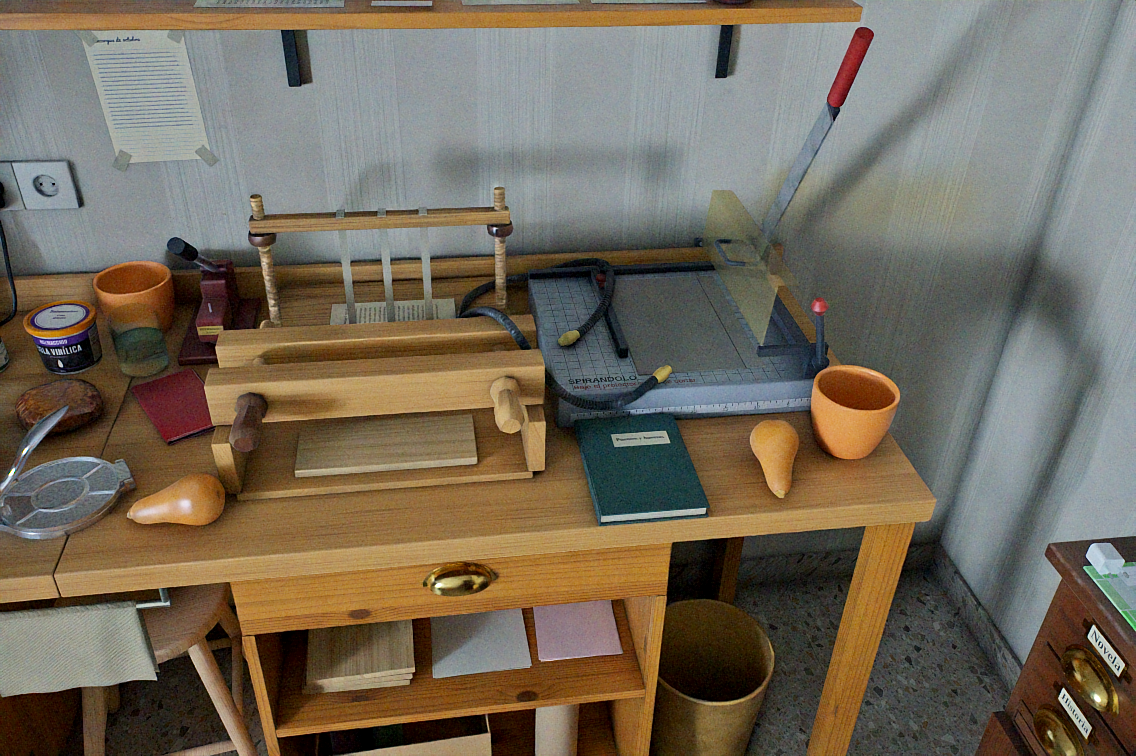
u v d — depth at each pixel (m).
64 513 1.257
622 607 1.717
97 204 1.639
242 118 1.594
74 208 1.638
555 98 1.651
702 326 1.588
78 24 1.287
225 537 1.242
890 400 1.396
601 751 1.897
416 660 1.610
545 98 1.648
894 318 2.017
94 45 1.501
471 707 1.536
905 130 1.781
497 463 1.360
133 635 1.296
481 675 1.588
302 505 1.296
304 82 1.576
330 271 1.735
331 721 1.510
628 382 1.450
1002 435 2.129
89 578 1.194
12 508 1.263
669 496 1.298
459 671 1.591
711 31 1.626
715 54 1.649
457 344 1.365
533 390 1.312
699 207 1.806
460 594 1.351
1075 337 1.872
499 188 1.434
